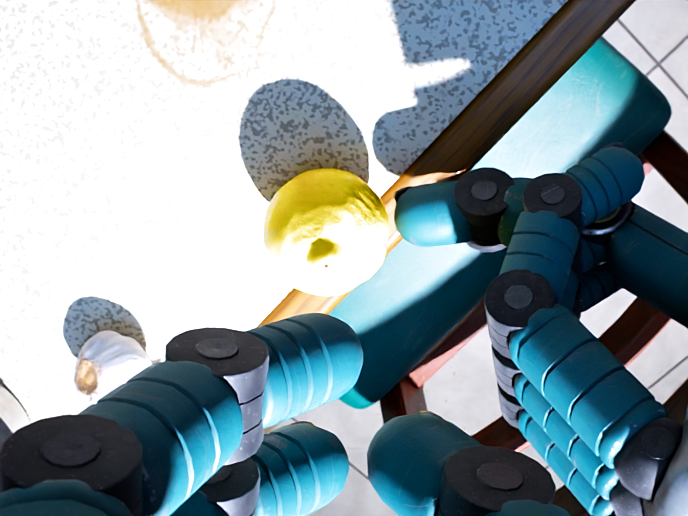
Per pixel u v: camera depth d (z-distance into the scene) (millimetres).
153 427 177
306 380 220
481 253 773
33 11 451
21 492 151
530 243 355
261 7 442
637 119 718
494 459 238
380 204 433
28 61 462
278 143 471
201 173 481
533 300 338
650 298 382
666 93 1175
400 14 439
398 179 477
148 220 495
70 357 536
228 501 215
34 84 467
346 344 231
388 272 784
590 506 367
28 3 449
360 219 414
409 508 240
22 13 452
